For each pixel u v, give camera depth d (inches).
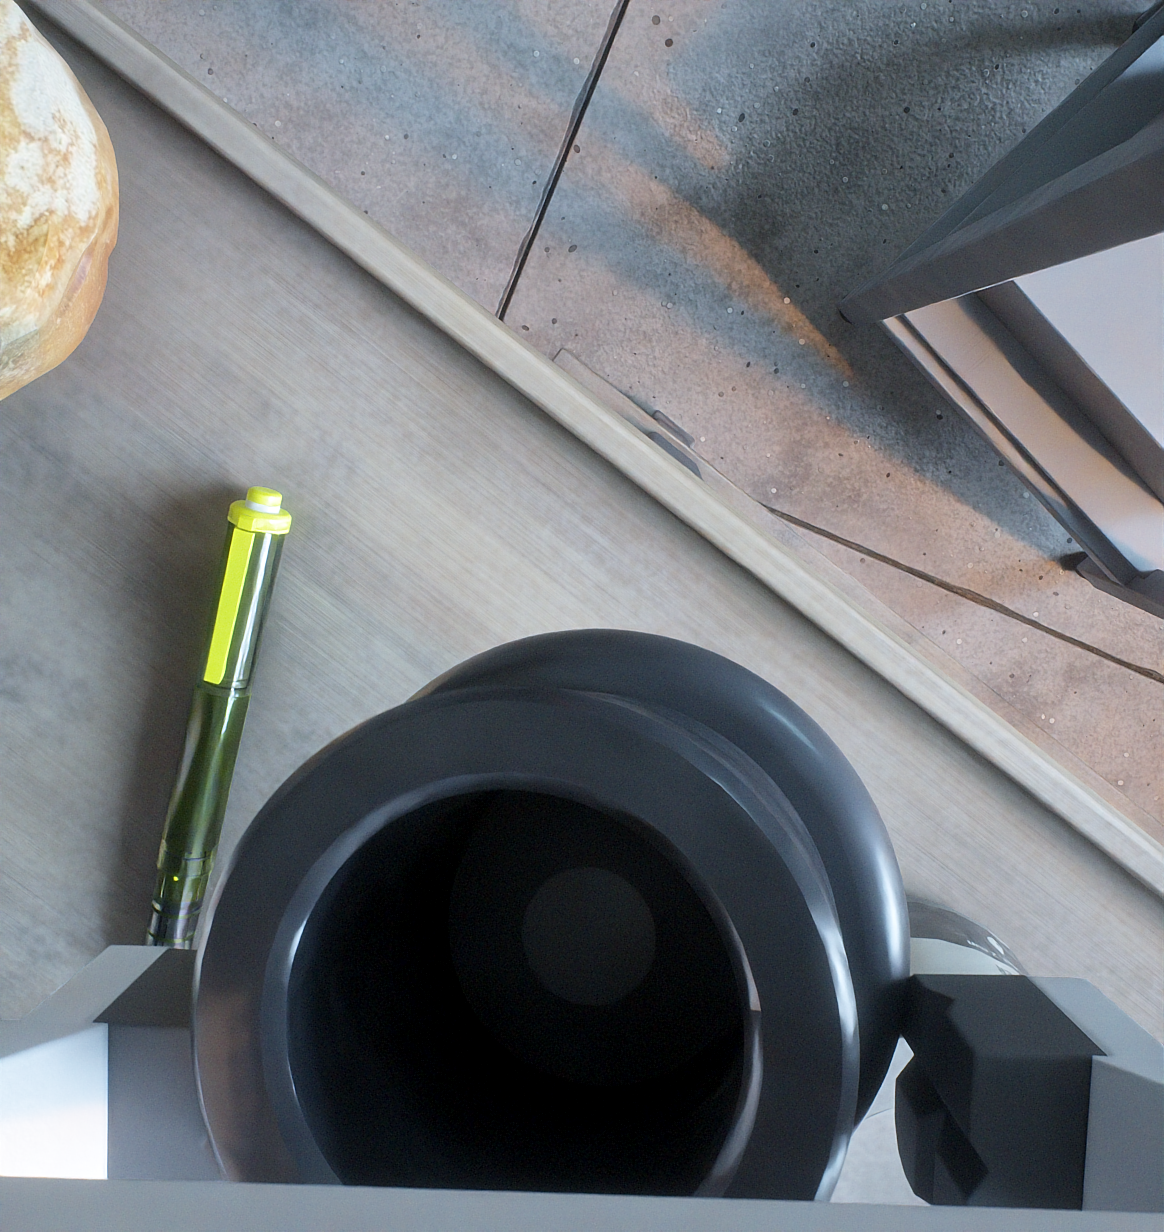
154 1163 3.01
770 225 40.58
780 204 40.40
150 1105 3.00
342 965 3.10
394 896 3.43
